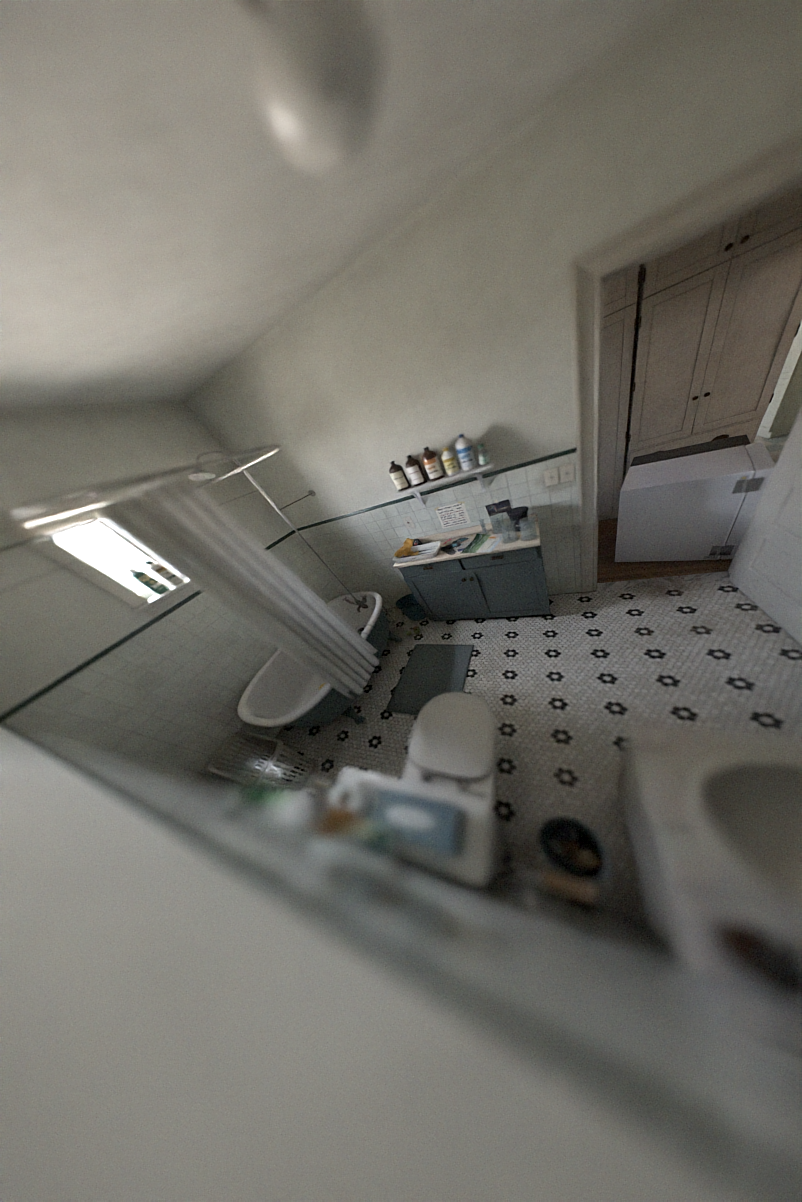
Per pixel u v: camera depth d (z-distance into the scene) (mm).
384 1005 193
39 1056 107
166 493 898
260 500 2266
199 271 927
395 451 1771
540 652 1934
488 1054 178
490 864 725
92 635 1358
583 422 1415
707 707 1333
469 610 2329
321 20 411
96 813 399
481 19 598
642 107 816
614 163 890
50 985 135
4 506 1180
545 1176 120
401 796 779
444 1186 106
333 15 411
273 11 412
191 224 770
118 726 1394
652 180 896
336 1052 147
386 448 1770
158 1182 86
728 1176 145
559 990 282
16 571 1187
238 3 459
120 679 1421
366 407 1614
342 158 550
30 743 819
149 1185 85
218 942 204
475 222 1038
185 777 1139
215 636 1839
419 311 1256
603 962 417
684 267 1764
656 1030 262
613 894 972
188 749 1637
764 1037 324
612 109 828
